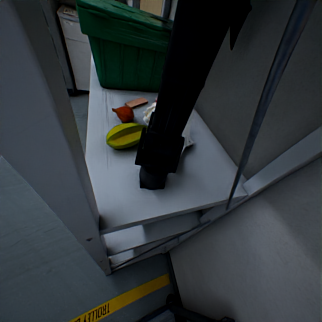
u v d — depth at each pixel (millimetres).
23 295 837
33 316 802
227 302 522
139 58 500
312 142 253
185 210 305
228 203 371
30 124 71
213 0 121
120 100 528
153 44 473
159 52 507
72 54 1828
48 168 96
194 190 339
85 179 136
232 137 447
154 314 729
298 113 295
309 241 297
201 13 126
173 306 728
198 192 337
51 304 833
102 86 552
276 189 340
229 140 459
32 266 907
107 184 299
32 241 977
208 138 495
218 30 133
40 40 60
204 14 126
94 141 368
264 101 111
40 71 58
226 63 453
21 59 54
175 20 133
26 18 52
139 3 1550
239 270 459
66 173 105
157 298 928
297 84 295
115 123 434
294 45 81
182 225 558
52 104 67
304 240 303
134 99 556
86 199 142
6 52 52
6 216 1038
